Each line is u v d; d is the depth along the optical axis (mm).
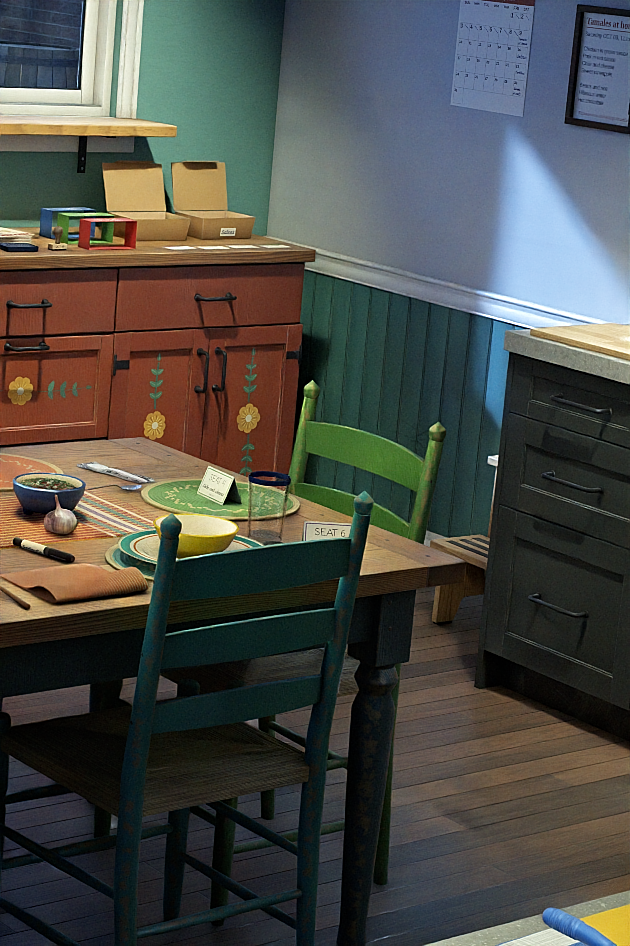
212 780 3825
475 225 6664
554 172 6402
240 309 6810
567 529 5559
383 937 4352
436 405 6836
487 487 6693
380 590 3994
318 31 7141
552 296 6445
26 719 5345
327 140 7148
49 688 3684
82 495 4132
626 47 6158
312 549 3752
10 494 4290
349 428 4621
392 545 4166
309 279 7250
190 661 3672
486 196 6619
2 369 6363
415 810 4997
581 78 6294
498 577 5758
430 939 4361
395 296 6941
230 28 7149
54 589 3653
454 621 6404
